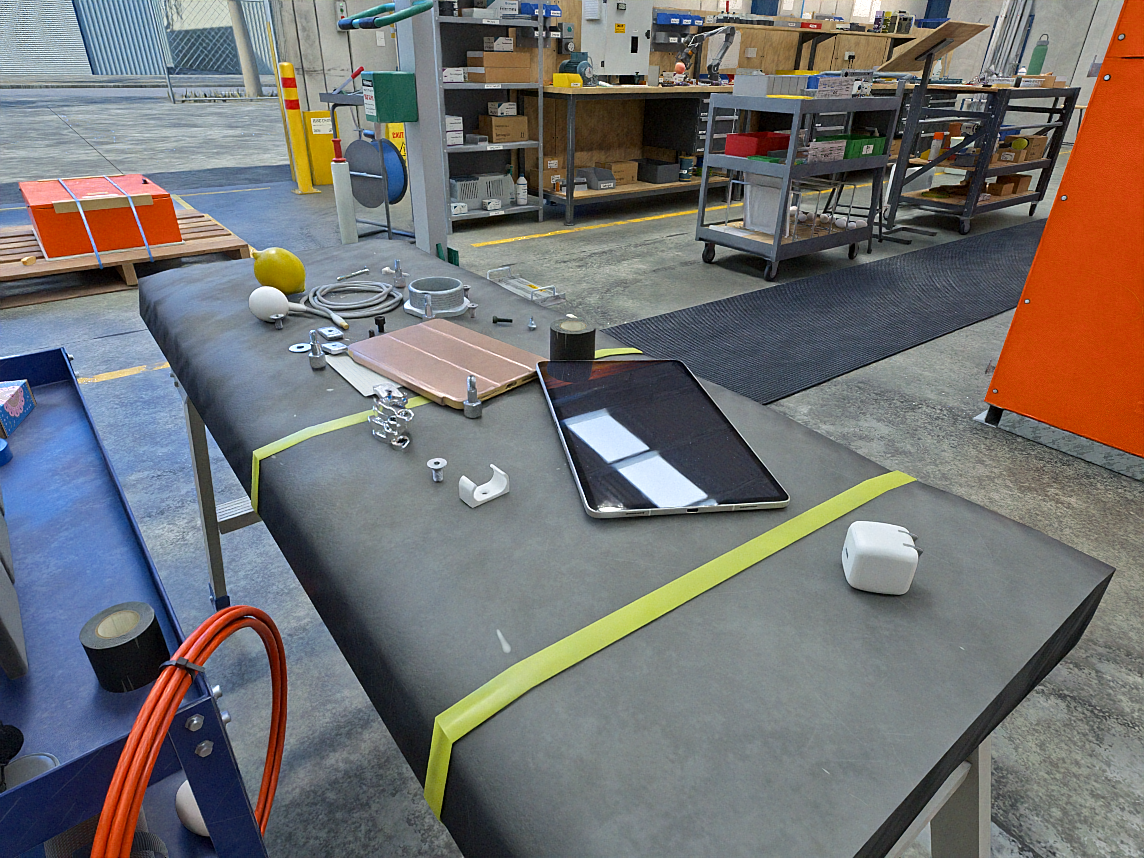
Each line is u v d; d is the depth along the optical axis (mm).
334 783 1122
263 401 680
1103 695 1308
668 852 298
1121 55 1758
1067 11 9817
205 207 5226
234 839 526
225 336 826
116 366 2579
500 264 3946
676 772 331
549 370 695
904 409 2380
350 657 461
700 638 408
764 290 3564
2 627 483
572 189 4775
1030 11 10123
